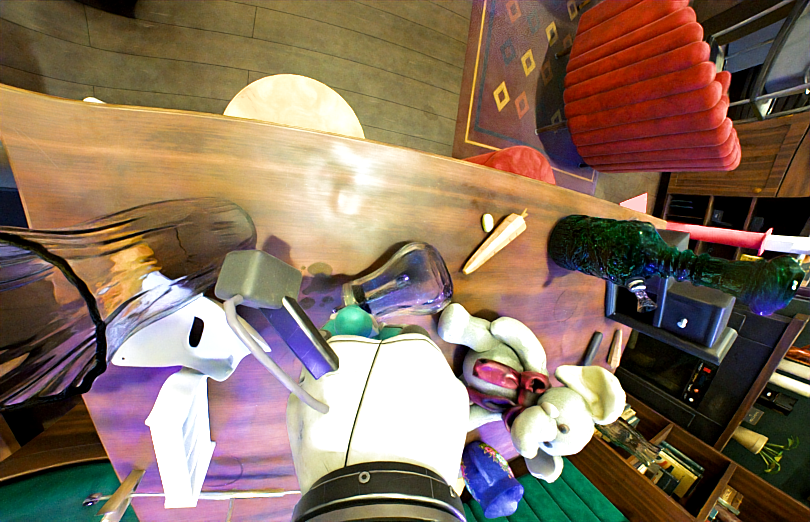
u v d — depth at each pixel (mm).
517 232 339
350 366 95
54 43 528
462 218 335
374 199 286
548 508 1002
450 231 334
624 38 701
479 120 1087
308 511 57
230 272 74
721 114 557
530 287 422
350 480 61
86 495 478
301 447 82
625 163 967
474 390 351
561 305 472
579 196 410
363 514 53
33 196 165
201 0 624
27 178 161
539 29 1066
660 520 849
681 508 800
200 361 248
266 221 250
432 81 970
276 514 362
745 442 1100
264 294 76
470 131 1086
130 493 231
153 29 600
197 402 249
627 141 852
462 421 93
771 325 1039
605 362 631
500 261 380
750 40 1679
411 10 861
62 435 585
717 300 342
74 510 477
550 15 1065
